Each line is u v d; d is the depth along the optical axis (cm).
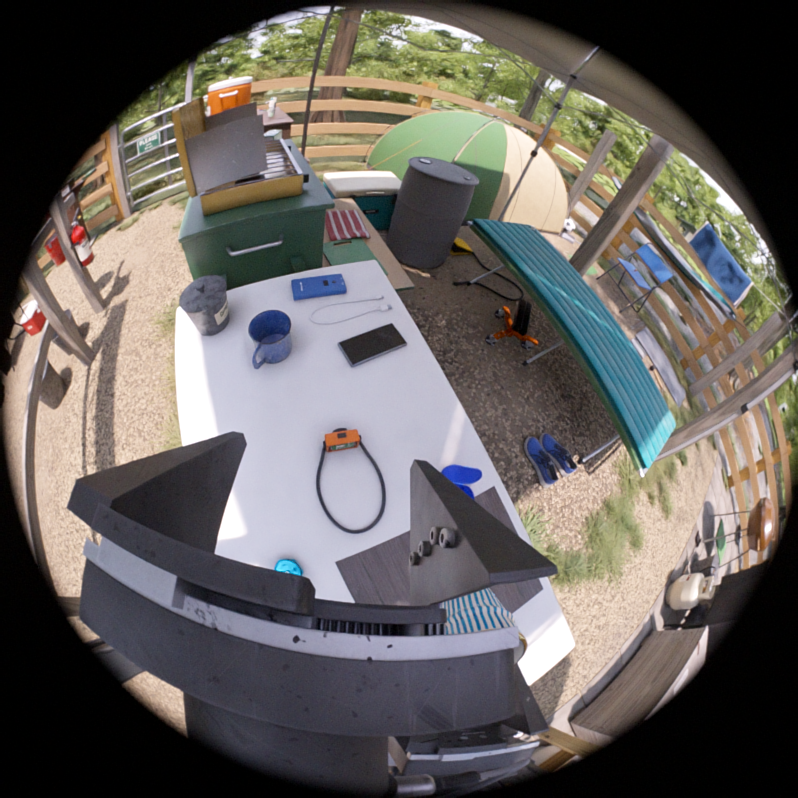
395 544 49.8
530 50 66.1
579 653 100.1
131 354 120.9
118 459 96.2
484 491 58.2
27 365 79.0
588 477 154.4
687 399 239.0
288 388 58.8
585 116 2302.5
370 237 127.3
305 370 61.5
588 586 121.4
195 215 56.8
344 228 128.9
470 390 161.0
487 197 226.8
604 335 146.5
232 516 44.8
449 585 7.1
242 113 57.7
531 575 5.3
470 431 63.9
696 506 169.6
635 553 135.9
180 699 46.1
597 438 169.3
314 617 5.4
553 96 766.3
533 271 154.6
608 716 52.3
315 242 78.8
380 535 50.1
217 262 66.5
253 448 51.5
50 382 76.1
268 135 79.3
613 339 148.0
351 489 52.8
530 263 157.5
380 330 69.6
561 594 117.6
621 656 97.5
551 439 152.3
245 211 60.2
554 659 41.8
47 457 71.9
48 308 57.1
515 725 10.0
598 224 160.8
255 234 65.8
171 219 180.2
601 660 96.7
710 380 214.0
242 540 43.4
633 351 149.8
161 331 131.0
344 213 135.6
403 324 73.3
